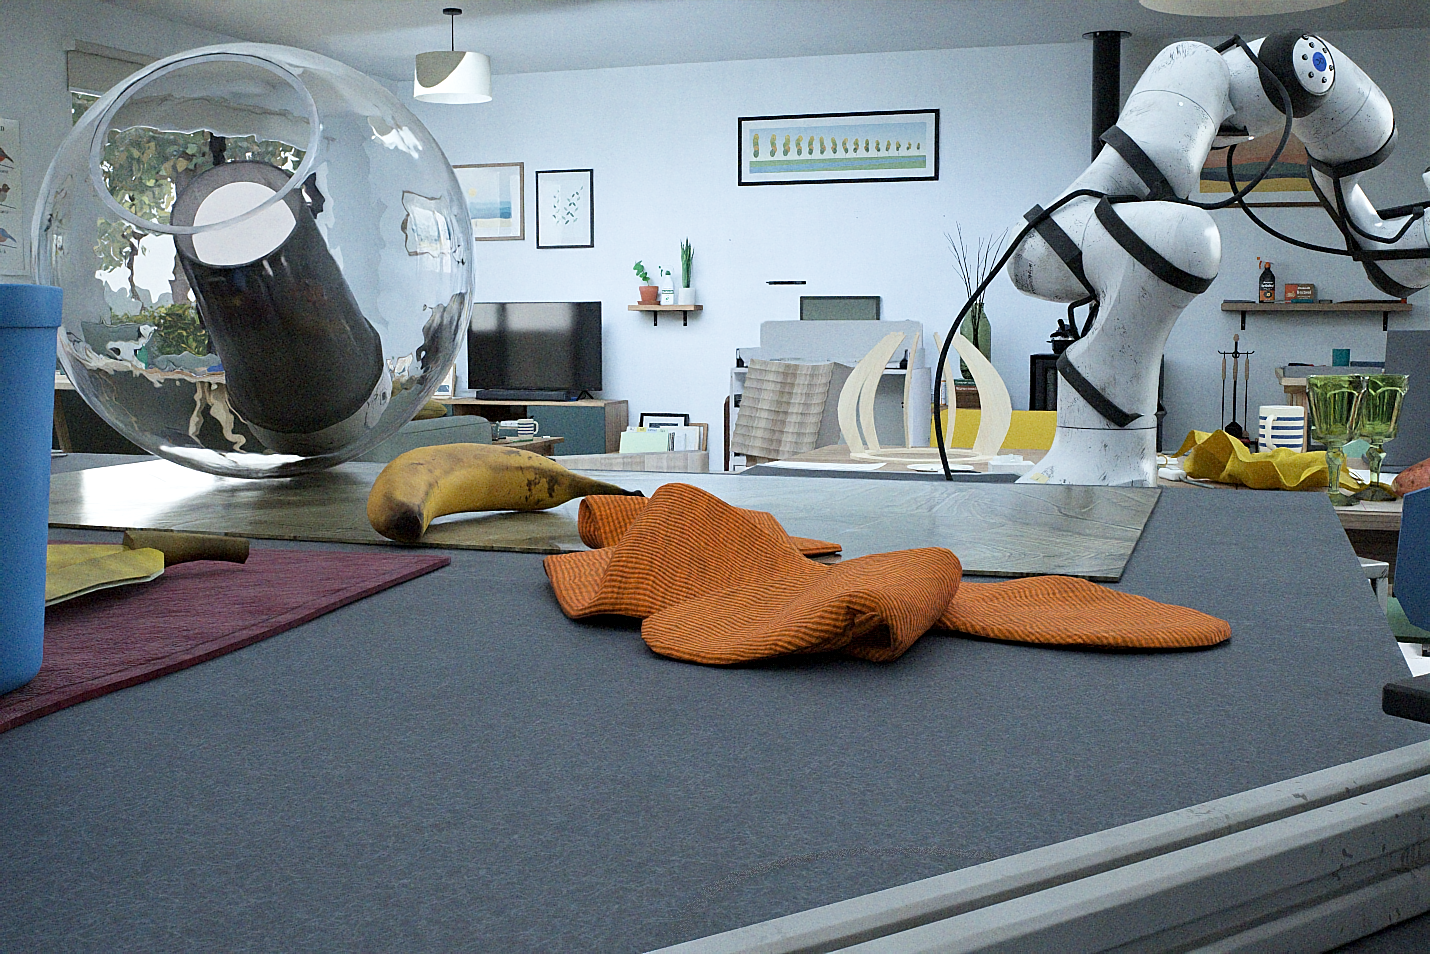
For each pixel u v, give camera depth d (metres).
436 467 0.689
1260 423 2.828
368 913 0.246
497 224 10.112
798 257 9.496
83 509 0.759
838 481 0.885
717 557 0.507
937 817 0.294
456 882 0.260
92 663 0.415
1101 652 0.439
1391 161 8.361
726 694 0.392
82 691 0.383
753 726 0.361
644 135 9.740
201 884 0.258
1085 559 0.595
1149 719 0.365
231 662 0.428
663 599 0.476
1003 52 8.978
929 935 0.185
